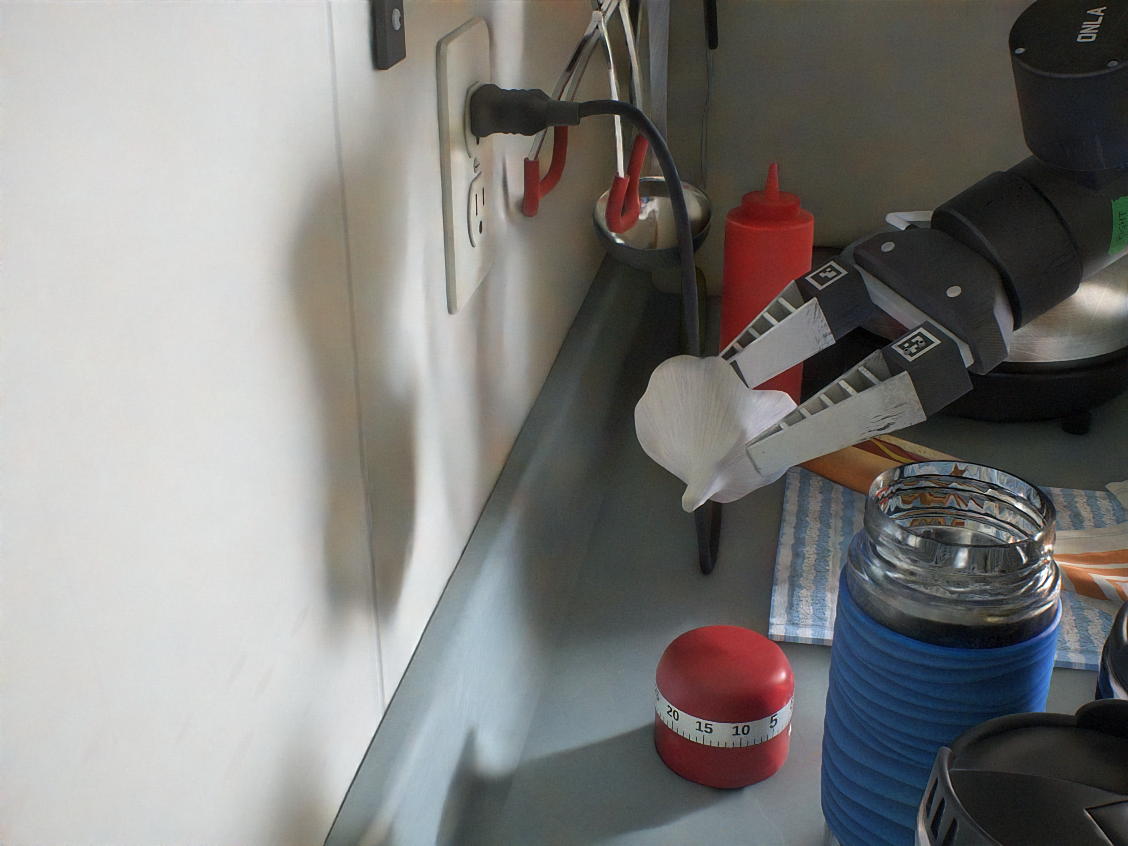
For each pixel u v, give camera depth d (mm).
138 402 301
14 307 250
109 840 303
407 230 497
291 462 397
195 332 327
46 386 263
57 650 275
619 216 658
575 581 754
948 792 329
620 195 649
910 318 545
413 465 529
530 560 693
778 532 802
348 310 438
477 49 559
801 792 597
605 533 801
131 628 306
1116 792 345
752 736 582
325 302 416
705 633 614
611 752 622
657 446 548
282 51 368
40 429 262
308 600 421
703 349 1033
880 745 491
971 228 533
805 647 696
